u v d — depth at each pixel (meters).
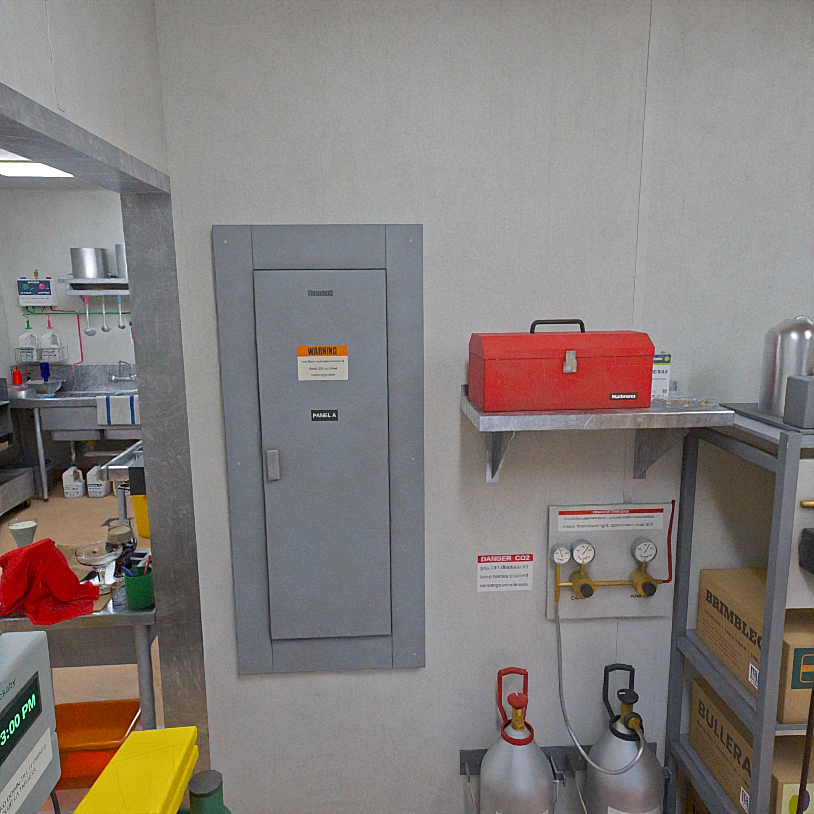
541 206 1.738
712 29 1.684
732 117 1.725
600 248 1.766
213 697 1.939
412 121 1.683
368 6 1.630
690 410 1.565
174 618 1.886
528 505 1.886
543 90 1.687
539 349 1.553
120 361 6.160
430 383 1.807
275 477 1.773
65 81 1.114
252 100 1.653
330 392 1.754
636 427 1.549
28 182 5.707
